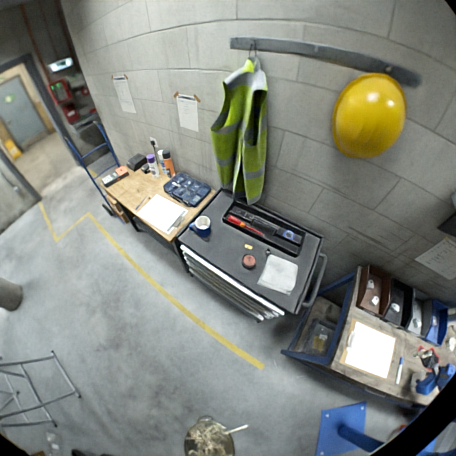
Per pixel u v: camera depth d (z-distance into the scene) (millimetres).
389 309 576
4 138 3492
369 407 555
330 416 619
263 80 533
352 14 272
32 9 1165
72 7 835
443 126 255
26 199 2283
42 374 893
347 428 473
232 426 721
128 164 1479
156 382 983
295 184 791
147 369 1054
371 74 329
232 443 615
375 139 348
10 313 1242
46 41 1565
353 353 497
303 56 443
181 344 1196
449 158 275
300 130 618
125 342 1201
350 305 655
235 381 968
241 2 425
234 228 937
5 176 1885
